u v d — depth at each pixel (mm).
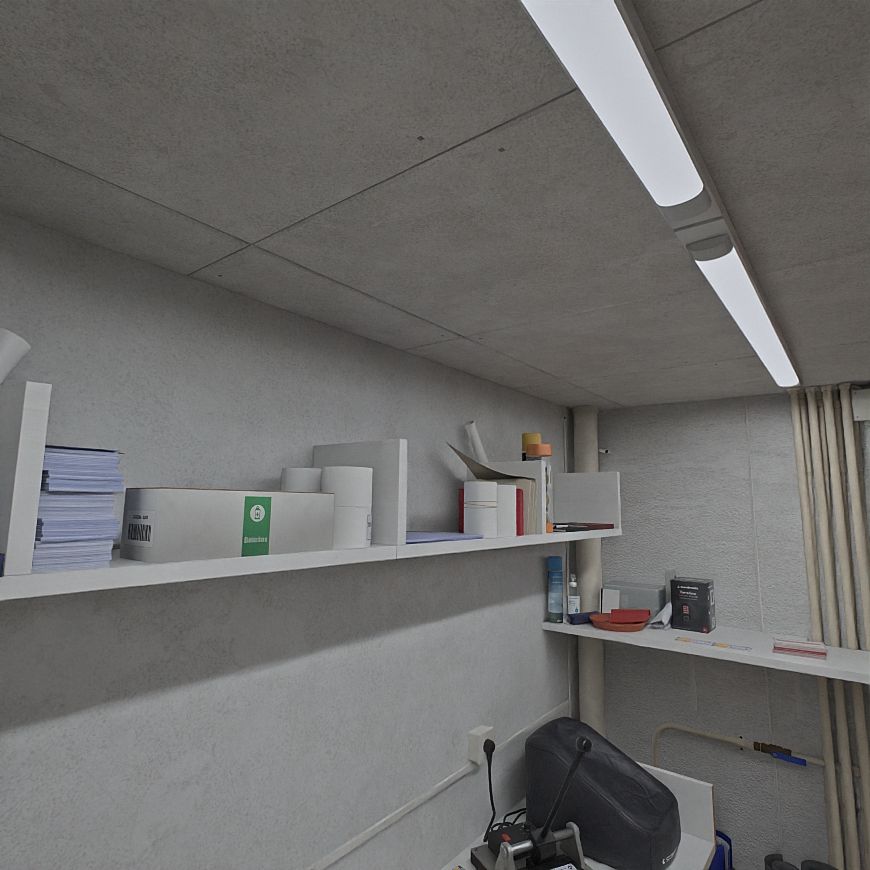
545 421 2217
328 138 641
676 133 584
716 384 1890
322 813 1207
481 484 1375
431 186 735
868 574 1746
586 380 1858
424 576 1543
